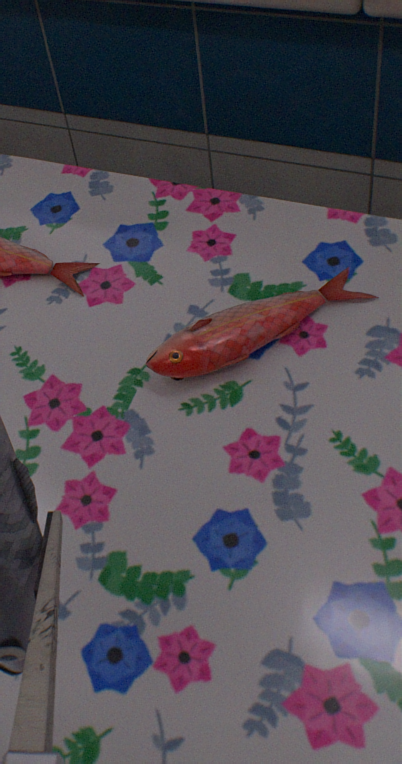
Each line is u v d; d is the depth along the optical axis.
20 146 0.945
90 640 0.439
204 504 0.477
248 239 0.604
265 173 0.823
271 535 0.459
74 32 0.796
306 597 0.434
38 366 0.562
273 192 0.836
